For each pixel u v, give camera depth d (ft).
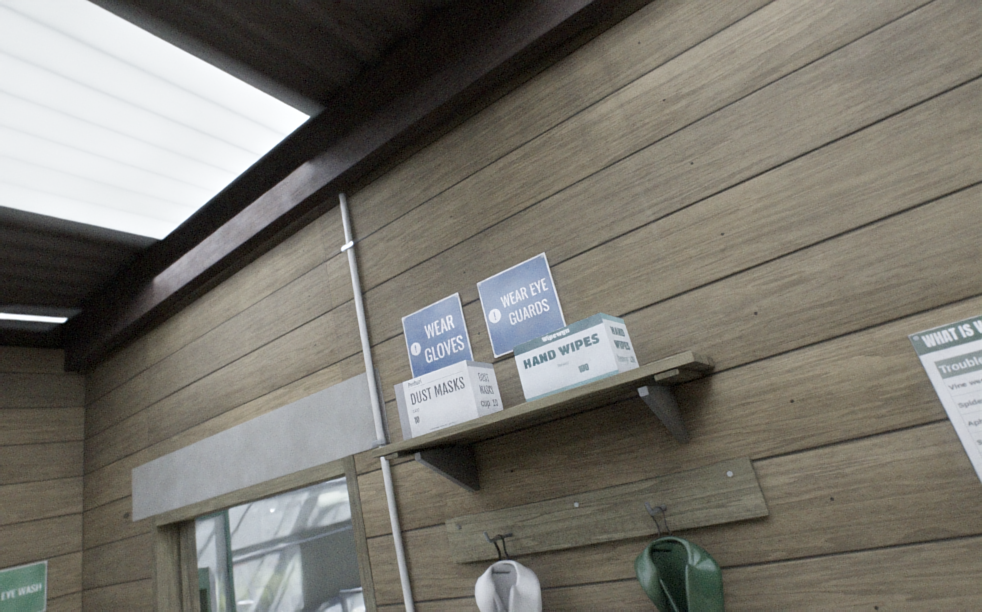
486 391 3.491
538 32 3.795
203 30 4.067
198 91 4.538
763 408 2.890
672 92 3.471
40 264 6.459
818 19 3.038
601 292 3.529
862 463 2.603
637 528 3.078
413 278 4.486
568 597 3.319
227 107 4.841
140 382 6.958
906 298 2.611
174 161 5.460
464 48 4.181
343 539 21.845
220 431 5.726
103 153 4.946
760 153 3.105
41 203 5.450
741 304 3.038
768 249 3.002
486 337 3.980
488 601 3.203
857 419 2.645
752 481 2.790
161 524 6.109
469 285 4.145
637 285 3.399
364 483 4.432
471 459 3.825
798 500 2.729
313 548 20.480
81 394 7.864
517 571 3.246
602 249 3.574
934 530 2.410
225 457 5.586
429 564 3.941
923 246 2.604
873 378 2.635
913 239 2.631
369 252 4.842
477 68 4.068
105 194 5.620
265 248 5.792
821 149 2.928
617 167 3.606
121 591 6.415
